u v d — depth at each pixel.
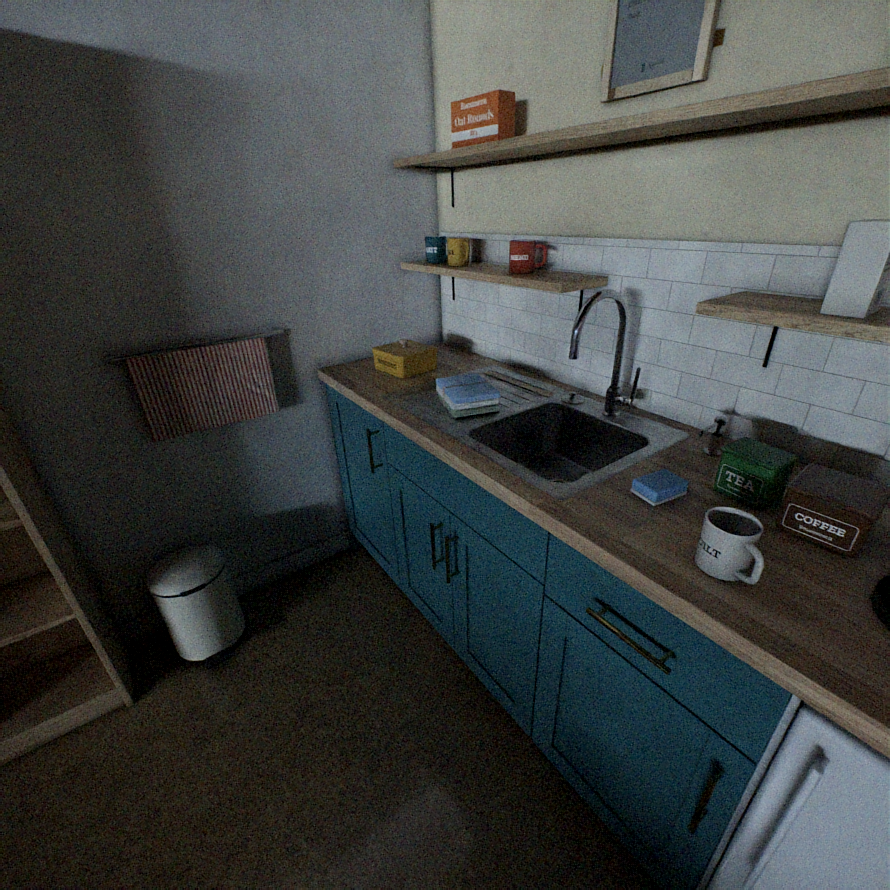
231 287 1.545
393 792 1.296
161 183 1.342
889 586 0.684
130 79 1.227
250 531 1.909
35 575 1.488
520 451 1.430
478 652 1.435
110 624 1.616
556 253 1.456
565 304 1.486
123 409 1.489
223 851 1.187
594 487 1.000
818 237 0.930
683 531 0.859
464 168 1.689
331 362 1.850
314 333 1.767
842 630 0.653
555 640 1.060
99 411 1.453
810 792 0.591
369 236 1.757
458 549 1.322
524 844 1.182
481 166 1.618
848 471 0.998
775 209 0.974
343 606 1.911
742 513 0.756
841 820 0.612
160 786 1.327
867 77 0.672
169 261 1.419
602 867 1.137
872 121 0.822
